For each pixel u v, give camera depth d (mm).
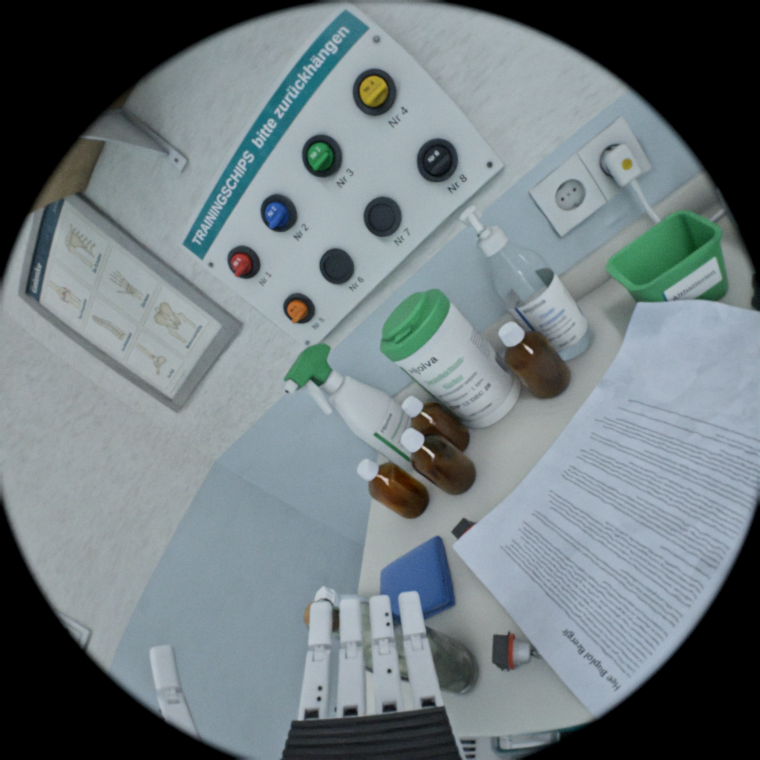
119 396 781
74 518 596
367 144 409
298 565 902
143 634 575
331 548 1007
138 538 667
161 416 807
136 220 512
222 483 876
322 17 331
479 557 351
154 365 700
